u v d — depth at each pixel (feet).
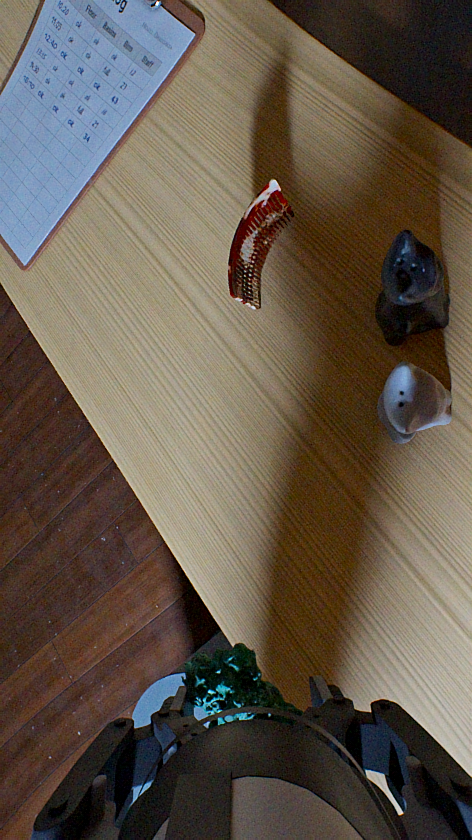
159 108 1.523
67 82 1.709
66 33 1.729
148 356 1.437
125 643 3.481
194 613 3.263
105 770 0.546
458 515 1.027
